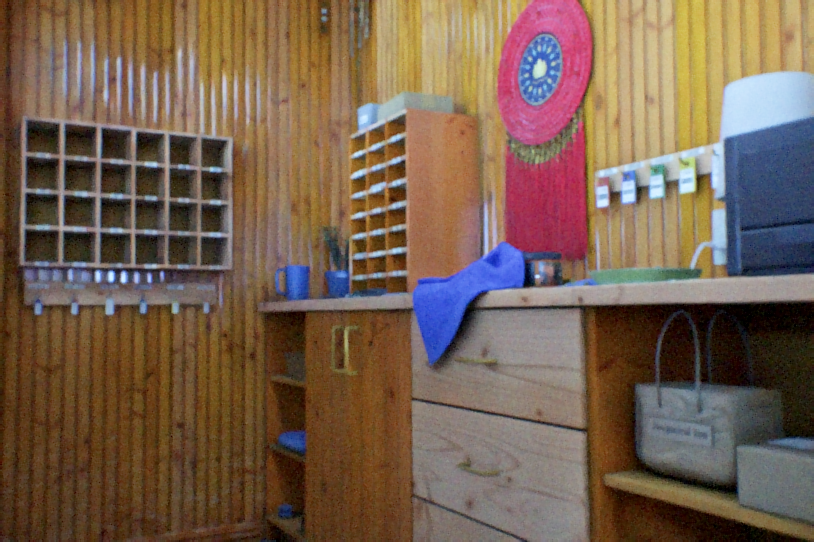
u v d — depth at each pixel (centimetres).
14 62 272.7
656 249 186.3
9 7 273.0
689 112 178.7
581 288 144.0
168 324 292.2
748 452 120.1
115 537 280.1
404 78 297.9
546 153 222.8
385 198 266.0
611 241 199.4
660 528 150.8
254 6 314.7
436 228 242.7
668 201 183.4
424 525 195.2
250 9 313.5
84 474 276.3
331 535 245.0
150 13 295.1
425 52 284.3
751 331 162.2
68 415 274.8
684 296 123.3
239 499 301.3
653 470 143.3
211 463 297.0
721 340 161.4
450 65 269.0
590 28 207.6
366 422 224.9
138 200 278.8
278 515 299.2
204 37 304.2
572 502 147.6
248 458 303.7
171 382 291.7
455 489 183.1
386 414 214.2
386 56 311.8
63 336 275.4
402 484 205.5
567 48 212.8
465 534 179.1
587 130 208.1
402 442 206.0
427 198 241.8
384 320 216.3
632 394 149.3
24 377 269.0
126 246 282.1
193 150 292.0
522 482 161.0
